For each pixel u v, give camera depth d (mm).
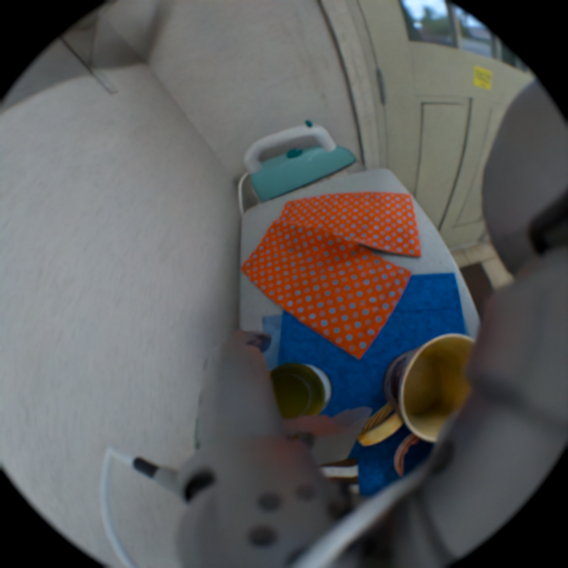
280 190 432
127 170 185
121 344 151
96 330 128
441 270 222
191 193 329
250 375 91
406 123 364
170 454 145
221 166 486
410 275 237
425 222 261
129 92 160
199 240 330
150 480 103
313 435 80
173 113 287
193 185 340
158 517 76
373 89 291
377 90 291
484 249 839
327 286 279
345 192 356
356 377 213
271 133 426
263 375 96
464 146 373
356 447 170
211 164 430
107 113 133
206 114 350
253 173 416
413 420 125
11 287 51
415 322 210
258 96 327
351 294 259
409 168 511
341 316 251
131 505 65
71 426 68
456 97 231
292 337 269
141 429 131
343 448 84
